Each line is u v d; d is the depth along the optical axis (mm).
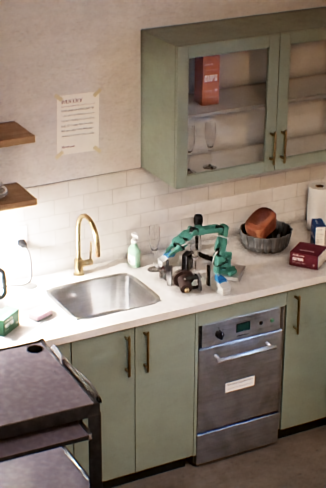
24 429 4703
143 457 6107
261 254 6427
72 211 6143
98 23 5872
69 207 6127
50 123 5935
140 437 6056
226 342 6113
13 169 5929
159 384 5998
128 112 6111
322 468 6348
